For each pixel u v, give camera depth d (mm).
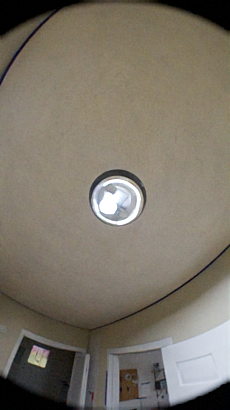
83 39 212
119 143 405
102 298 848
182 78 286
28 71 257
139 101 340
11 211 529
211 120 346
